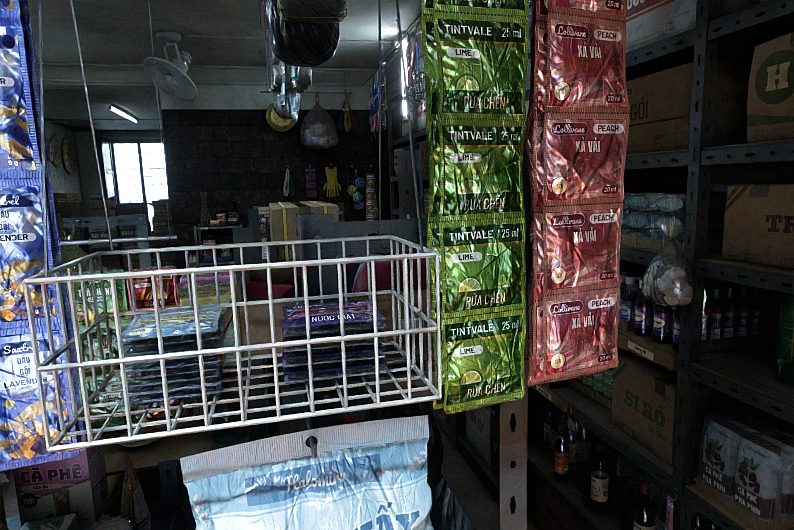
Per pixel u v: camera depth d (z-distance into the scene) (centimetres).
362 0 320.0
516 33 48.9
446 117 47.4
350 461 50.9
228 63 469.0
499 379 53.1
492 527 278.2
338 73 505.6
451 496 99.0
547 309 53.0
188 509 121.0
